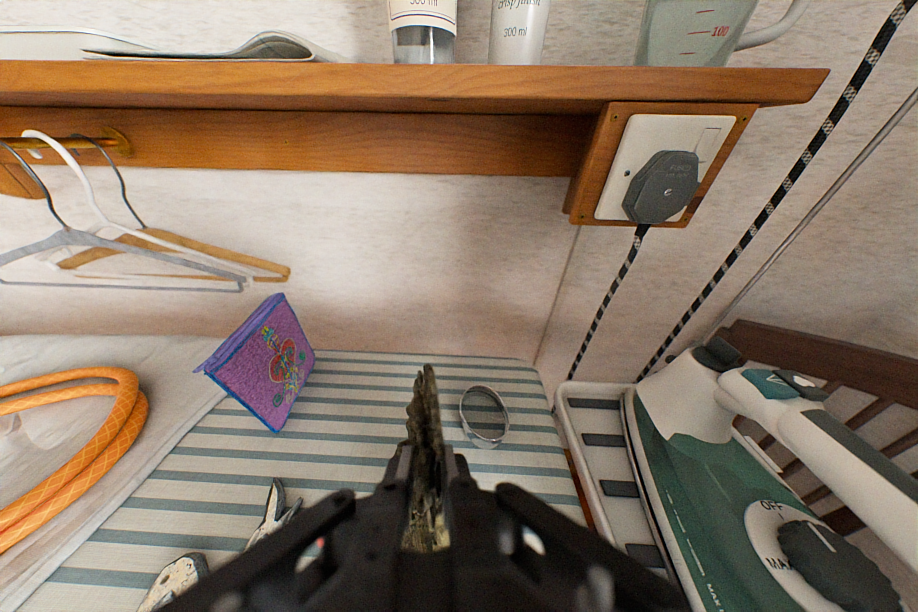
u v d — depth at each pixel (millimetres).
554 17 283
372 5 284
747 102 197
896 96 309
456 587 60
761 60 295
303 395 305
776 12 273
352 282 515
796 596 136
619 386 330
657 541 204
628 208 232
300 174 395
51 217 459
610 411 310
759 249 433
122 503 212
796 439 149
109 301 579
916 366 369
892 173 357
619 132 212
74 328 641
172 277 405
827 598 134
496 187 393
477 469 240
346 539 86
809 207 389
